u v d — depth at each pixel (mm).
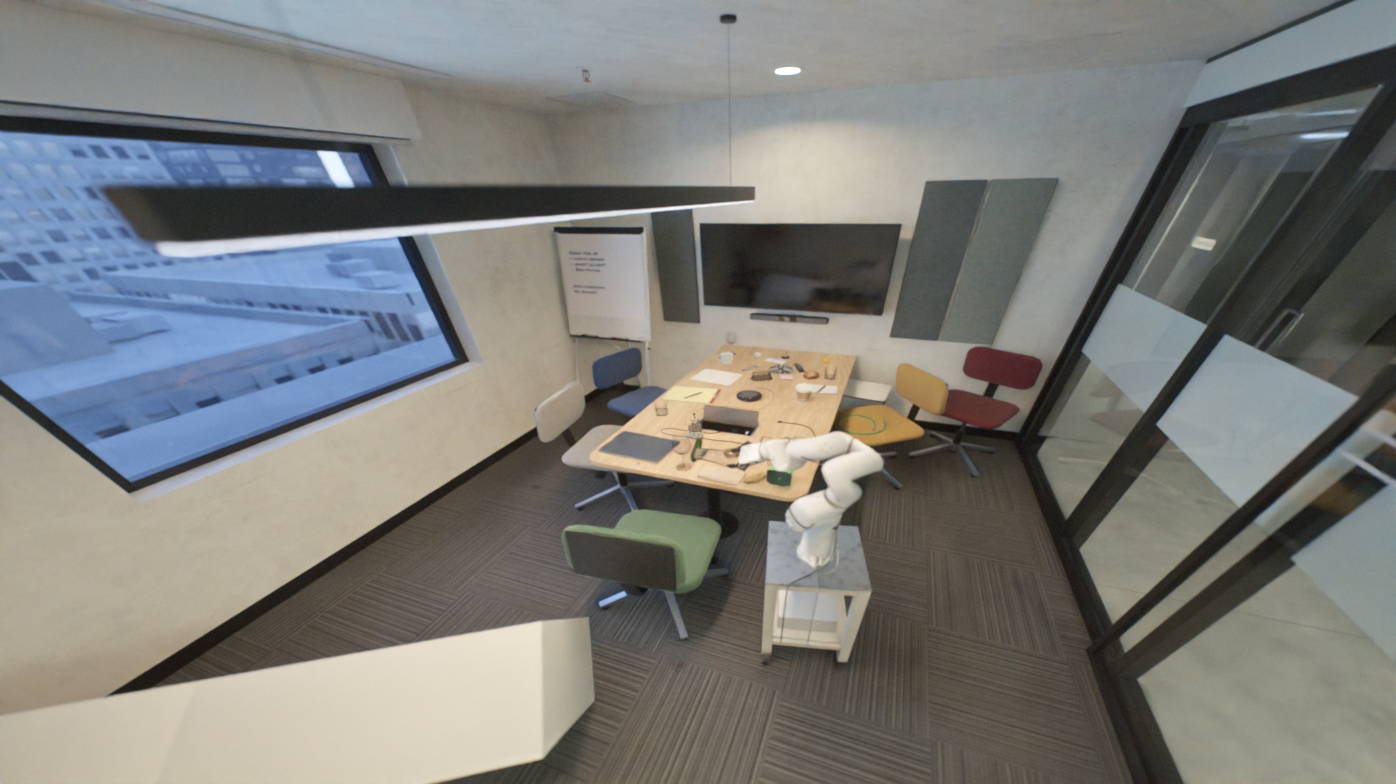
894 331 3061
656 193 1129
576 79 2061
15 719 996
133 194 376
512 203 730
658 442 2166
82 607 1536
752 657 1809
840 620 1754
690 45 1614
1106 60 1916
